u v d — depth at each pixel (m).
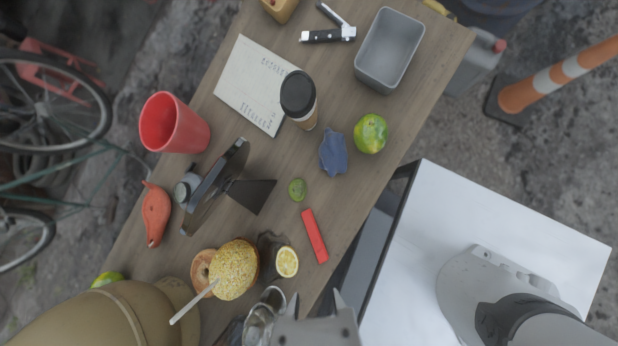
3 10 2.536
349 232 0.315
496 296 0.251
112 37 1.963
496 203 0.339
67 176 1.911
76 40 2.112
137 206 0.434
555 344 0.179
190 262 0.386
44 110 1.074
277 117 0.357
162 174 0.424
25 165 1.855
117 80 1.886
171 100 0.338
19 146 1.074
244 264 0.285
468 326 0.278
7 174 1.882
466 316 0.280
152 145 0.327
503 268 0.299
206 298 0.370
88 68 2.016
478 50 0.865
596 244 0.302
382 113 0.319
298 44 0.369
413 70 0.313
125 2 1.961
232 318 0.353
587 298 0.298
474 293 0.277
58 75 1.825
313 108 0.264
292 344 0.117
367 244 0.954
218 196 0.256
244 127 0.383
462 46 0.298
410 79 0.313
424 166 0.373
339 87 0.341
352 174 0.322
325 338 0.118
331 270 0.317
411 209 0.372
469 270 0.308
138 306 0.272
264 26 0.392
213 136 0.400
